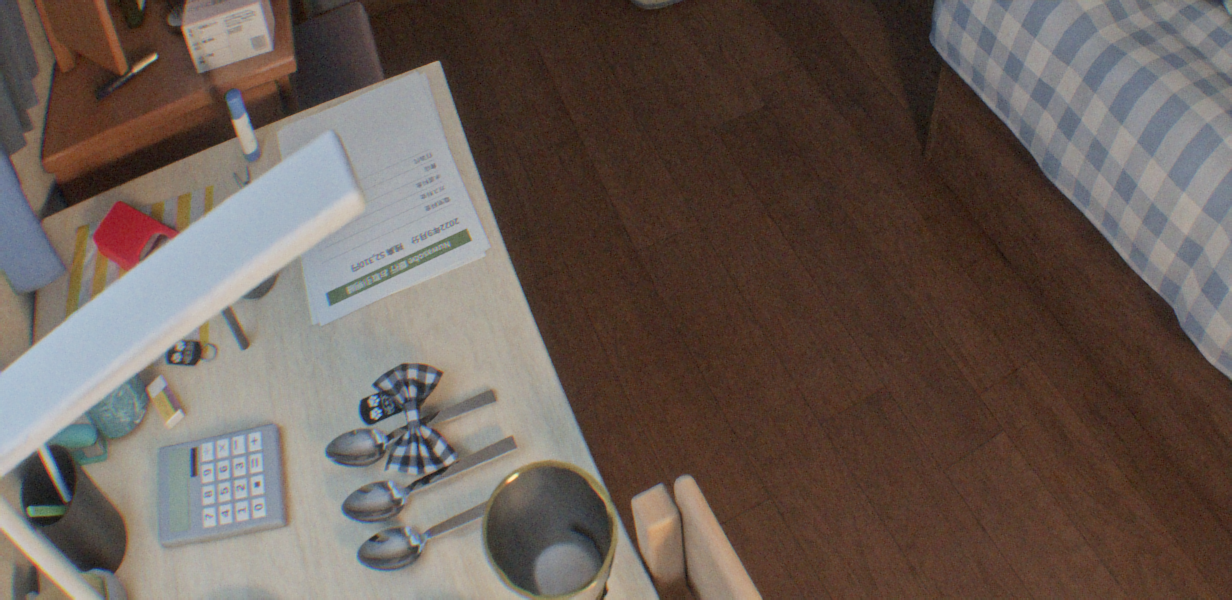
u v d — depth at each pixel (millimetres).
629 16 2379
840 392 1666
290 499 677
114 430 651
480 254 905
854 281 1852
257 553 632
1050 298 1819
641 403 1606
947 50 1797
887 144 2137
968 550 1455
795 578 1400
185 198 892
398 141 1000
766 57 2314
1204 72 1469
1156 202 1389
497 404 788
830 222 1957
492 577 670
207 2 1002
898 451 1587
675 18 2390
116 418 649
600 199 1937
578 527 559
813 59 2325
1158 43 1525
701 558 657
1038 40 1580
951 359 1737
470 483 728
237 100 899
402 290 860
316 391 761
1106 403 1682
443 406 777
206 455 671
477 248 909
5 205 531
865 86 2272
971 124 1917
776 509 1487
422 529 688
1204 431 1490
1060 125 1555
